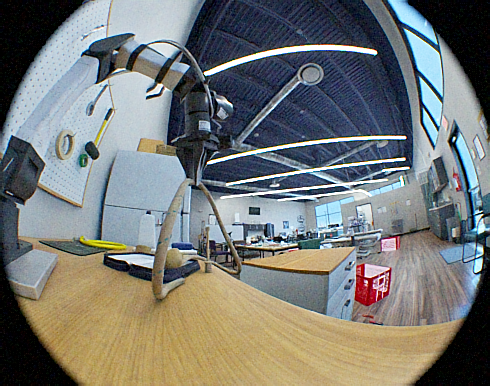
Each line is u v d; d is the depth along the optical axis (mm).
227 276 273
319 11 1126
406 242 2690
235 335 82
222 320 106
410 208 3858
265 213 12528
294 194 11667
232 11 1451
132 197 790
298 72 2080
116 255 265
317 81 2215
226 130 6217
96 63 81
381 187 8256
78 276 95
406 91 1615
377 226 5442
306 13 1294
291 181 12848
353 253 863
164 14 372
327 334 65
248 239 3622
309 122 5577
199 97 255
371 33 941
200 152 255
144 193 840
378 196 5575
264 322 102
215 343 70
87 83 95
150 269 200
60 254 122
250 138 6855
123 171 785
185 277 246
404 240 3042
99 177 626
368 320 668
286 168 10210
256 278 811
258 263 863
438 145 1168
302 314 106
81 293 65
